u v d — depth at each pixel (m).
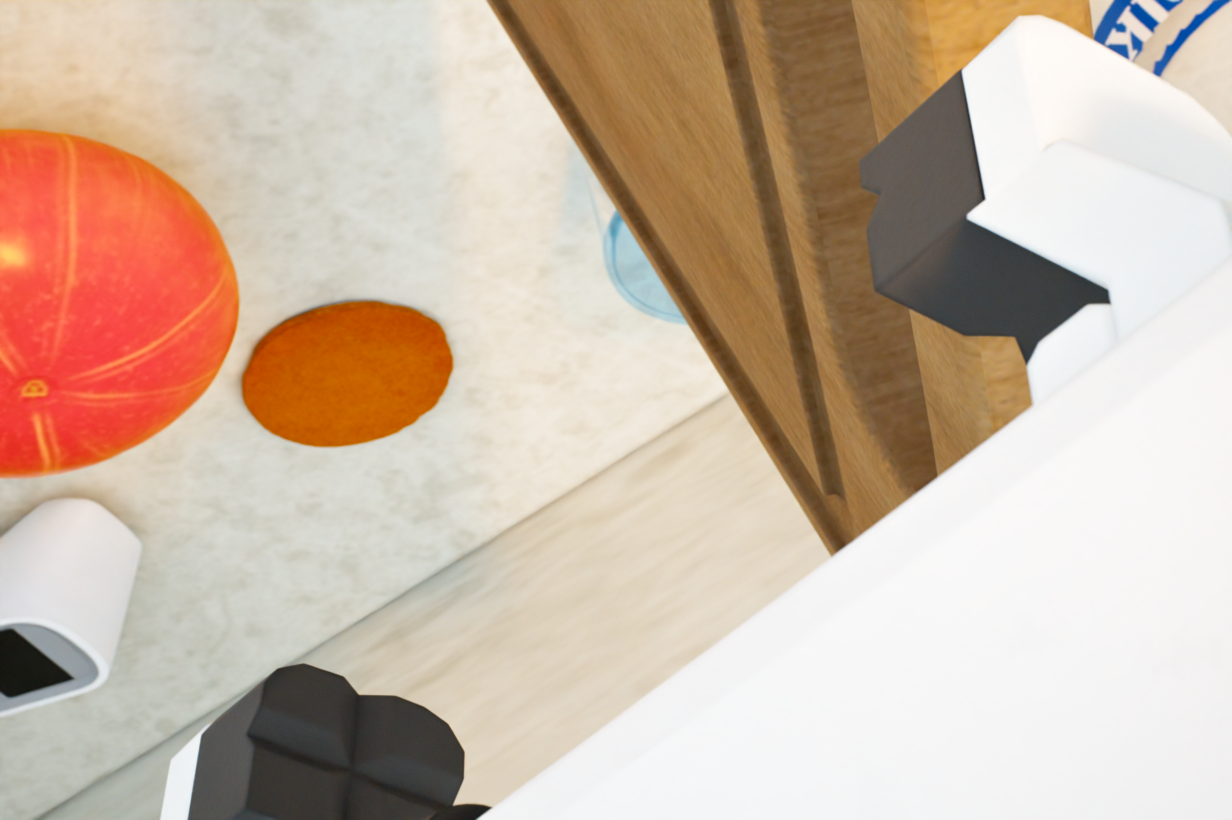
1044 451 0.107
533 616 0.667
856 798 0.105
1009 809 0.097
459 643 0.675
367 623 0.698
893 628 0.109
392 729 0.200
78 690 0.619
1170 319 0.105
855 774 0.106
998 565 0.105
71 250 0.502
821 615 0.115
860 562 0.115
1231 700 0.089
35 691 0.620
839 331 0.262
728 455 0.663
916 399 0.266
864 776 0.106
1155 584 0.096
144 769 0.712
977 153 0.145
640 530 0.664
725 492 0.656
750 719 0.115
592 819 0.122
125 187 0.513
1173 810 0.089
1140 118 0.149
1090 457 0.104
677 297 0.360
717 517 0.653
